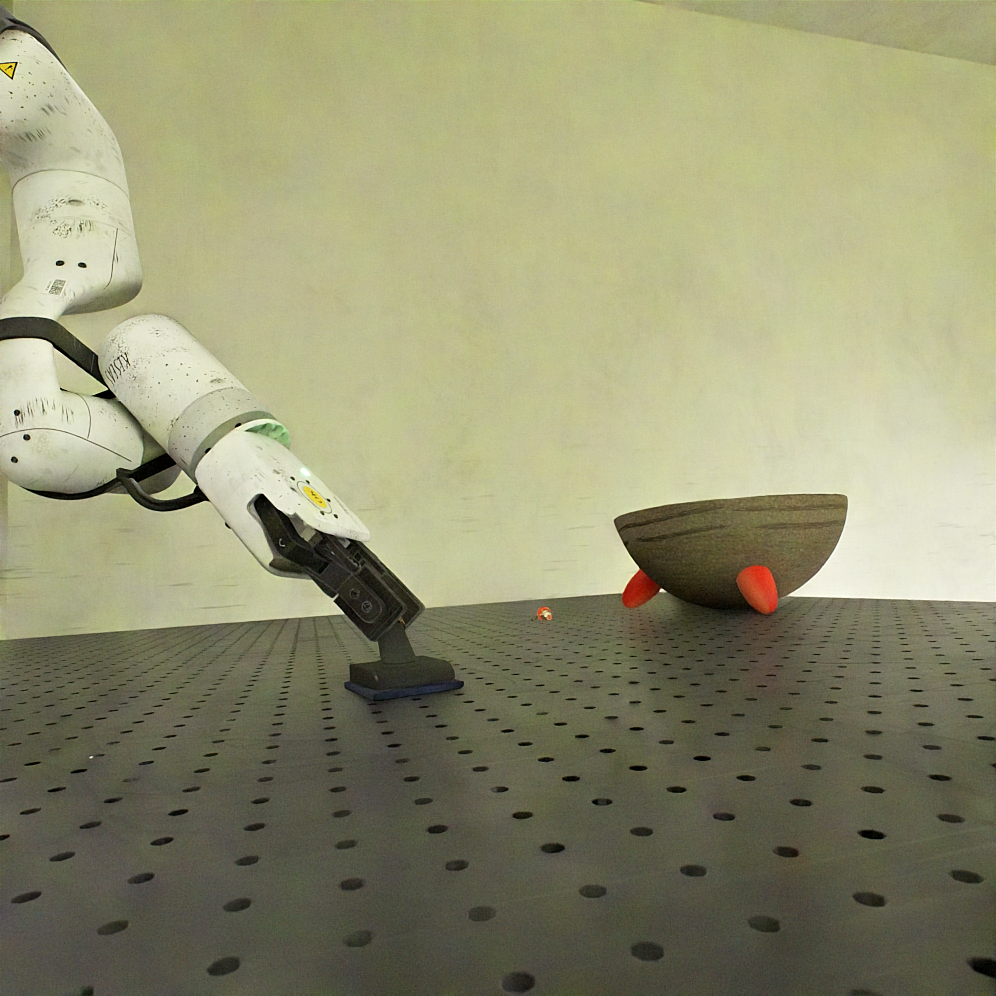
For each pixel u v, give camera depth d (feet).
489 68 5.897
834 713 0.962
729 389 6.165
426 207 5.595
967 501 6.746
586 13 6.225
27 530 4.574
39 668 2.258
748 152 6.529
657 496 5.849
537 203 5.869
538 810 0.652
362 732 1.027
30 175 1.727
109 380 1.662
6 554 4.515
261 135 5.303
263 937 0.449
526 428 5.603
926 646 1.530
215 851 0.601
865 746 0.794
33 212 1.718
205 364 1.640
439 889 0.502
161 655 2.445
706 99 6.470
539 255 5.816
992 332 7.095
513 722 1.031
